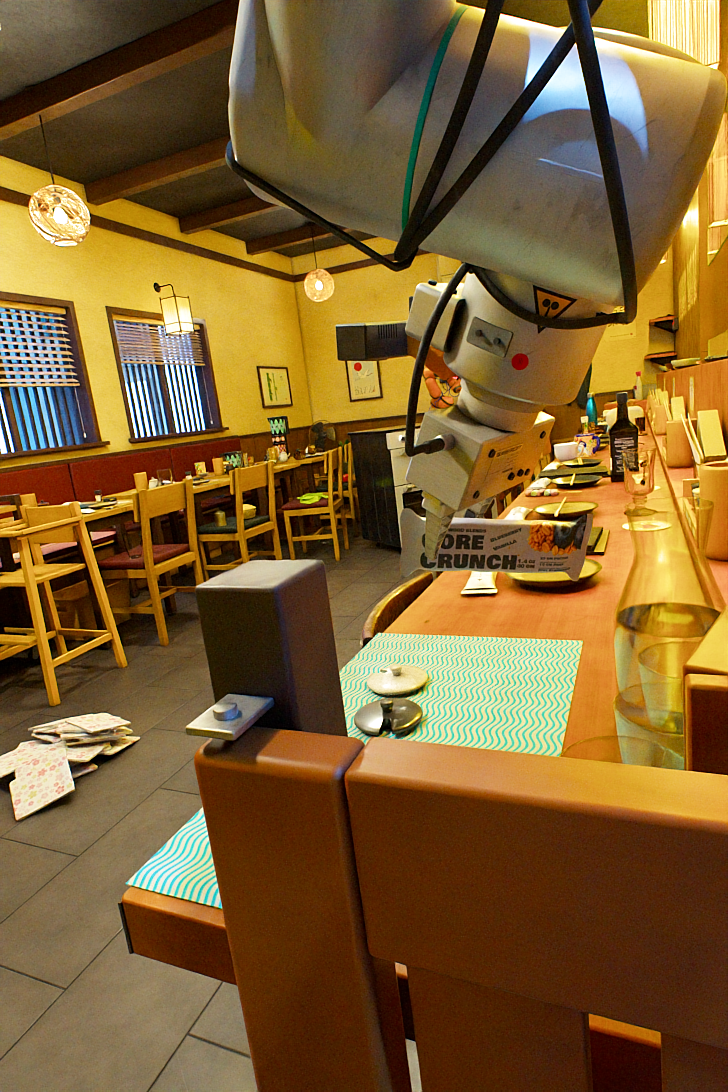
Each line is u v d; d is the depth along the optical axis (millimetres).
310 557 4709
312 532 5715
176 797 1811
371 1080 252
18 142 3779
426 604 961
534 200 263
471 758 221
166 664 2868
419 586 1284
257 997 267
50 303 4212
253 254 6446
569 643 750
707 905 181
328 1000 250
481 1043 234
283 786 233
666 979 191
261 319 6617
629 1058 296
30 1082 1044
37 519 2810
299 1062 266
